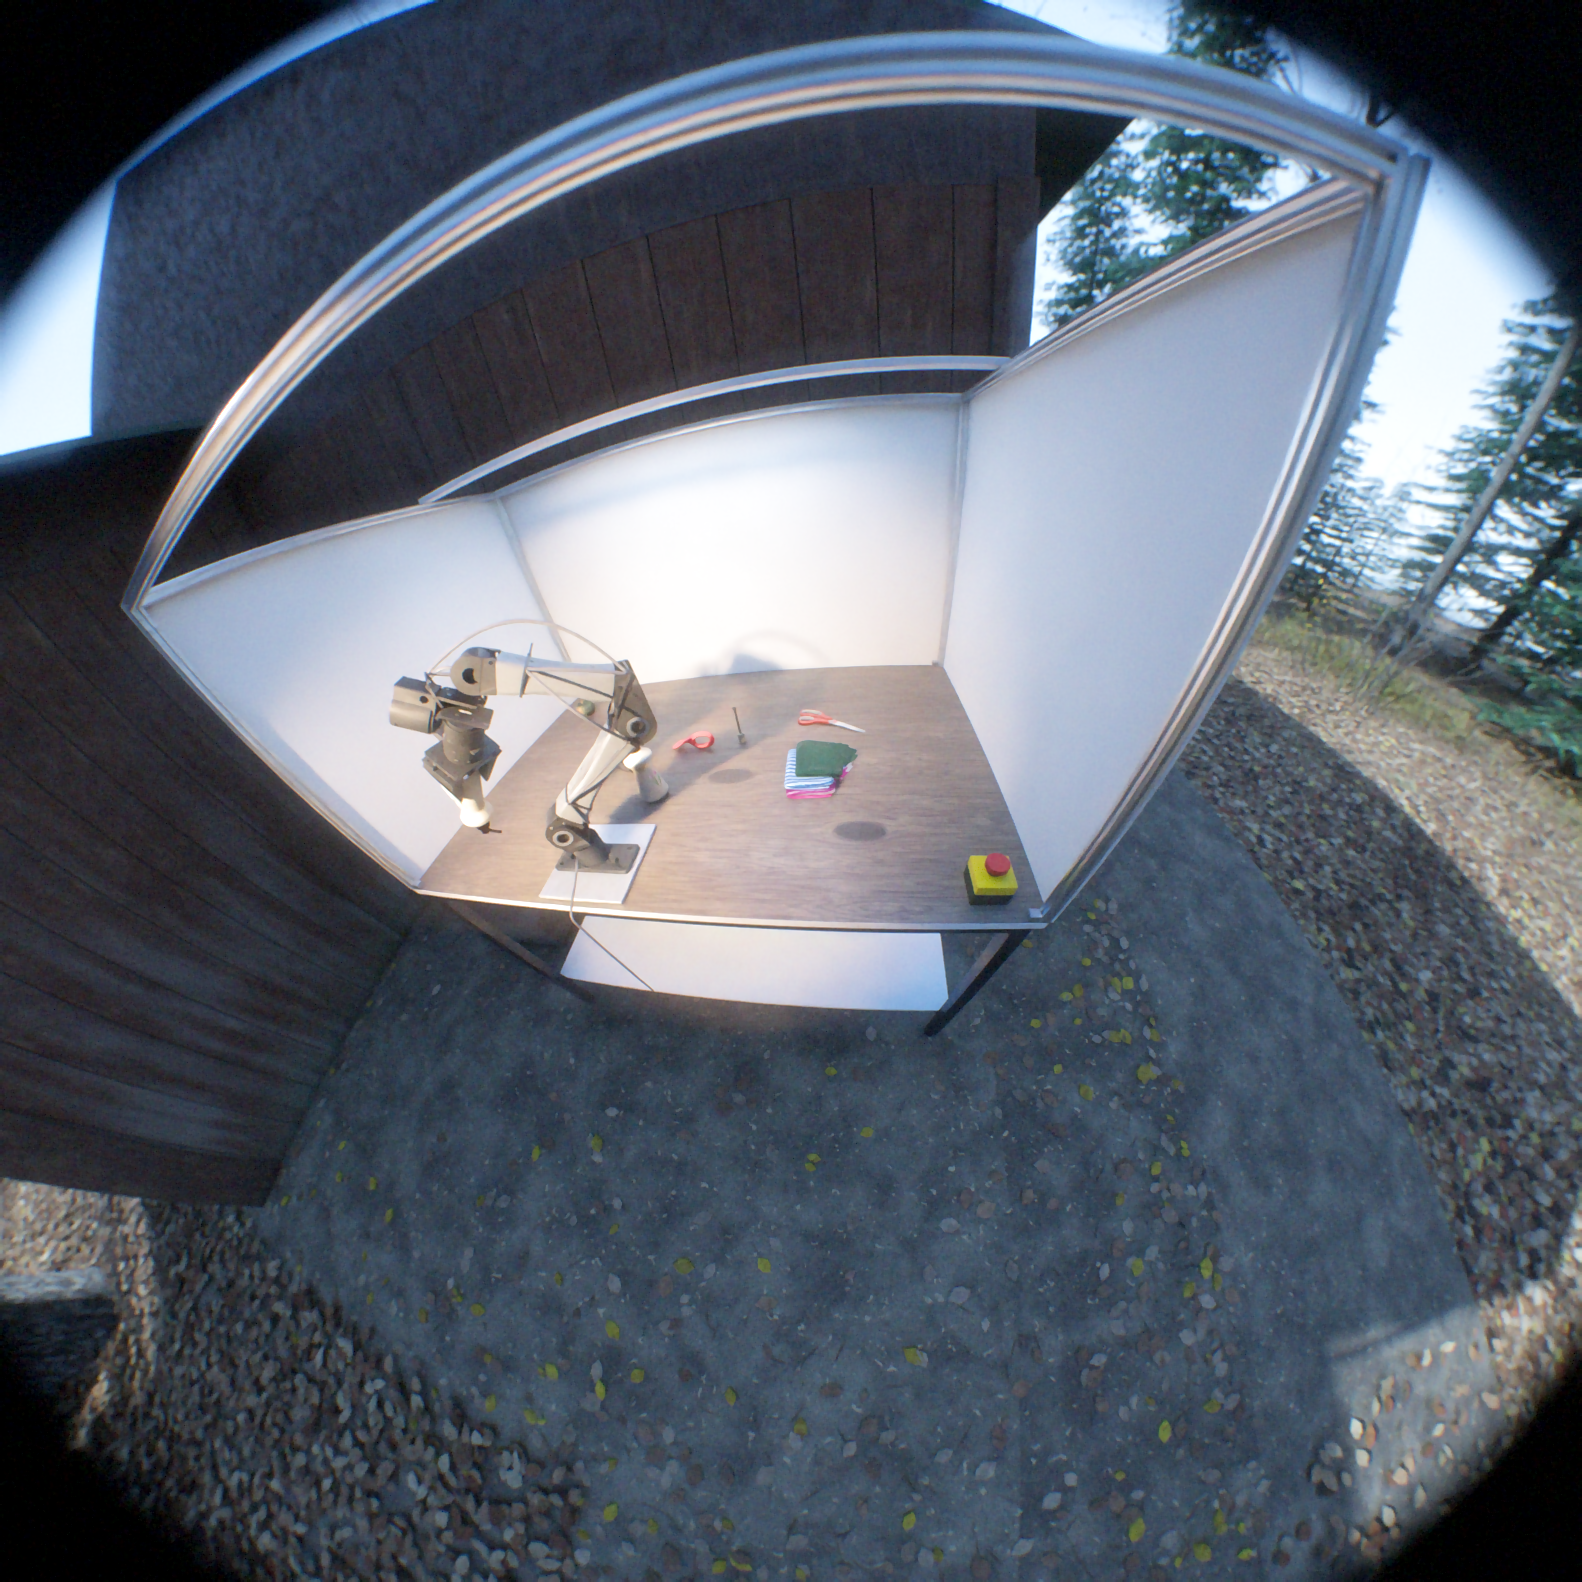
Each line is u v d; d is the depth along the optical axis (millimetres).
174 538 175
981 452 649
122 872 575
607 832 815
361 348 513
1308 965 1244
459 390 670
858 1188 945
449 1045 1341
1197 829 1891
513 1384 559
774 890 671
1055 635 506
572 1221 908
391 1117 1114
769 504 910
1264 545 159
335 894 1406
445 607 812
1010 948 656
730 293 554
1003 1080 1093
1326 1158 685
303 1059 1140
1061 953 1355
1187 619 260
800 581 1074
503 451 822
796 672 1286
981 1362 576
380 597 636
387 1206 879
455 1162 1017
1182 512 234
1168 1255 634
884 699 1089
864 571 1029
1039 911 555
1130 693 357
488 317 539
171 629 279
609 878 721
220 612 344
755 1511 368
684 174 342
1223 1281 536
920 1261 784
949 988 1342
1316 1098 833
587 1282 785
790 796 826
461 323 536
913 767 858
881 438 753
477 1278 761
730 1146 1065
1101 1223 747
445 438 766
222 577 332
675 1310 740
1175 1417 351
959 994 891
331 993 1331
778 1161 1023
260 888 1072
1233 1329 444
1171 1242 654
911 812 761
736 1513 364
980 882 567
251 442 605
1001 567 665
